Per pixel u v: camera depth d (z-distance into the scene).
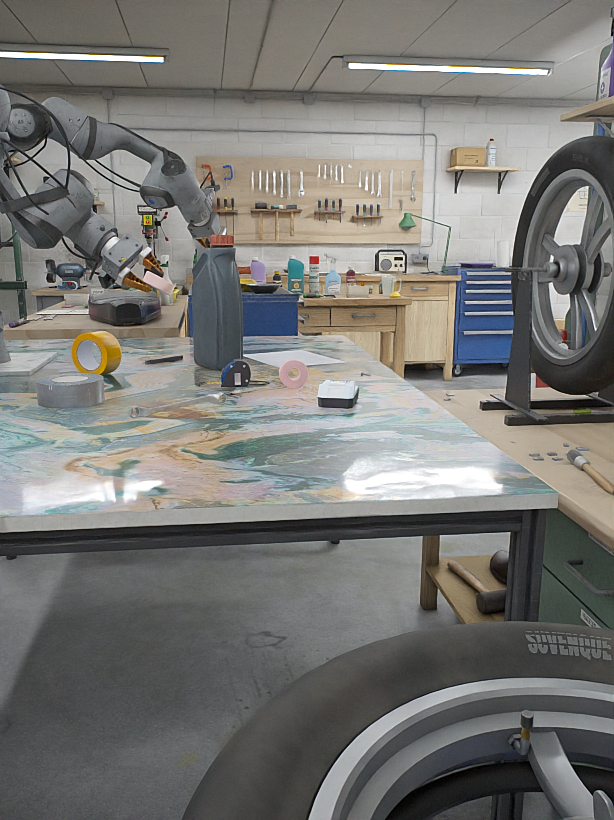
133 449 1.209
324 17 4.102
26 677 1.974
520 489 1.013
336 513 0.966
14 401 1.574
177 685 1.939
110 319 2.892
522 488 1.017
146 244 6.238
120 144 2.041
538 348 1.965
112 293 3.234
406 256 6.355
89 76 5.557
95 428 1.345
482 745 0.681
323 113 6.187
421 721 0.662
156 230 6.007
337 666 0.695
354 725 0.643
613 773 0.701
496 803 1.146
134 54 4.742
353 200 6.346
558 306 6.863
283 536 0.975
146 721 1.793
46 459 1.153
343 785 0.575
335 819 0.544
